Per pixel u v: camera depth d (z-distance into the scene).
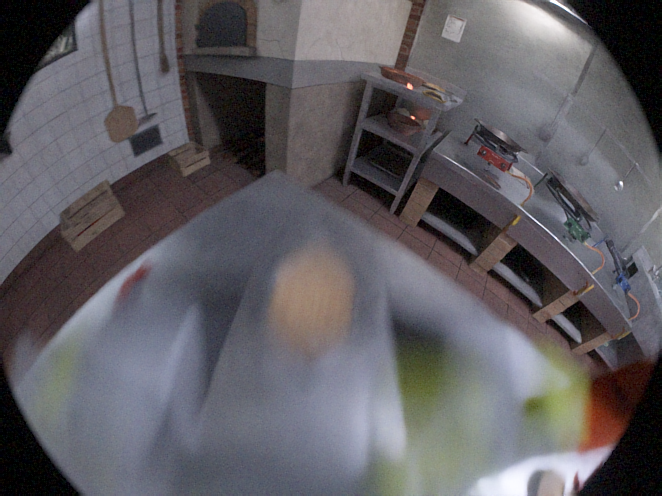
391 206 1.661
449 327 0.070
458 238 1.484
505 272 1.371
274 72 0.927
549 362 0.213
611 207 0.915
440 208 1.661
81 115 0.800
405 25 1.198
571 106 0.818
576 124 0.864
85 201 1.132
